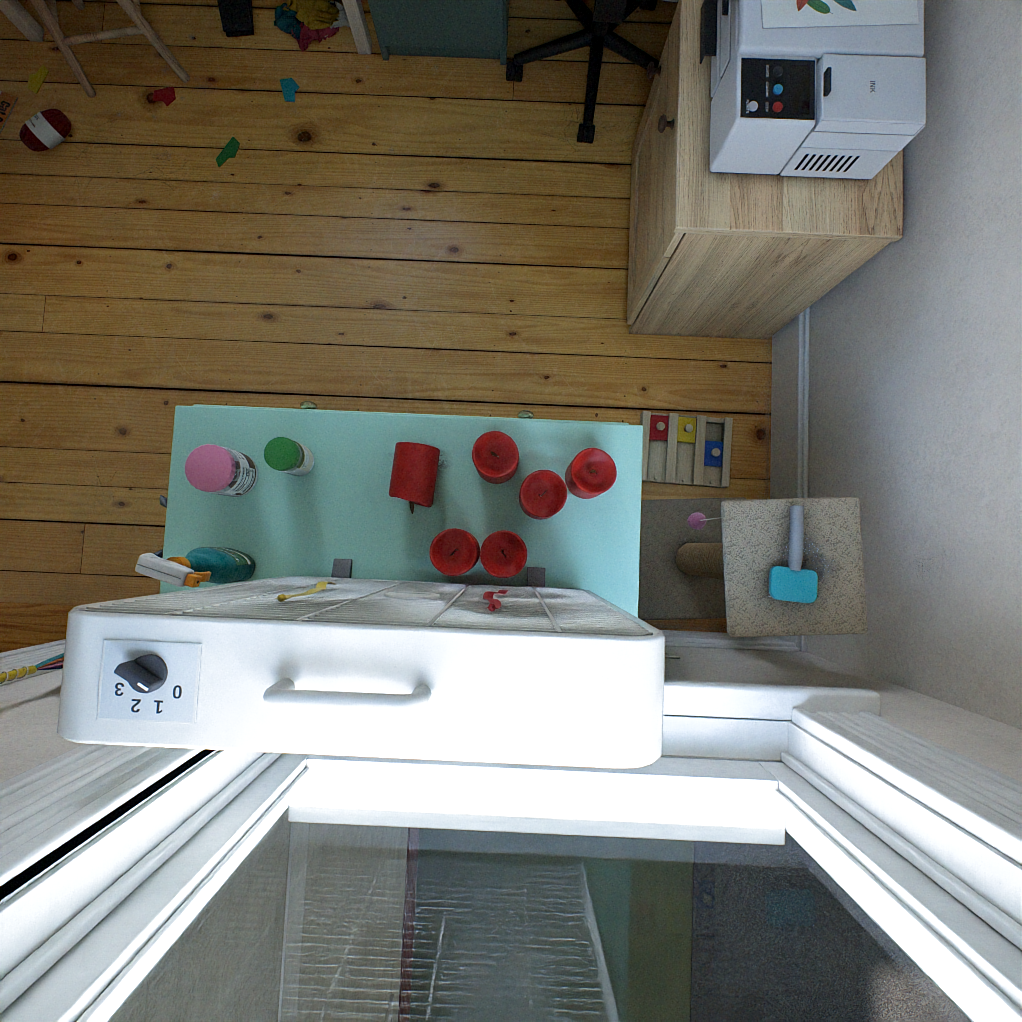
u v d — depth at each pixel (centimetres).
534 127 179.7
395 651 45.3
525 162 179.0
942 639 103.8
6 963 37.0
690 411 173.4
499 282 176.3
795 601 102.7
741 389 173.8
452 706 45.0
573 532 99.1
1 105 180.3
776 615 105.3
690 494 171.6
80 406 174.1
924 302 112.1
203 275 176.8
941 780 61.1
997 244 95.6
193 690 45.0
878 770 65.8
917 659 109.8
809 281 136.8
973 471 98.5
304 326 175.6
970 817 52.8
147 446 173.2
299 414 100.6
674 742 85.9
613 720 44.9
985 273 97.8
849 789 70.3
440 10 161.5
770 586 103.2
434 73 181.1
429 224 177.7
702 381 174.0
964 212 103.0
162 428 173.6
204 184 178.8
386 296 176.1
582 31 169.4
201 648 45.3
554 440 100.2
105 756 57.1
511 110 180.1
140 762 56.5
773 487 169.5
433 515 99.3
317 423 100.5
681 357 174.5
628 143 179.3
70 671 45.7
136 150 179.7
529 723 44.9
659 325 167.4
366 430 100.4
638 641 45.5
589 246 177.0
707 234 118.6
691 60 117.6
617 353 174.7
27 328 175.8
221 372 174.7
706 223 115.2
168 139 179.9
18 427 173.7
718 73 111.5
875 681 117.6
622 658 45.2
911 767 64.8
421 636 45.4
